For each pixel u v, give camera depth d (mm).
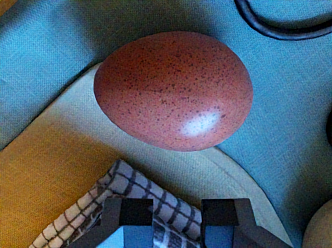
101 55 296
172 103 250
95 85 263
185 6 288
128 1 283
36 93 303
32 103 305
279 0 293
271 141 338
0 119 308
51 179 331
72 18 284
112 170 321
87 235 151
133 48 259
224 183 348
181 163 336
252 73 313
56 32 287
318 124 336
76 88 302
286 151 343
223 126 262
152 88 249
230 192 352
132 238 159
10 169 322
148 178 339
